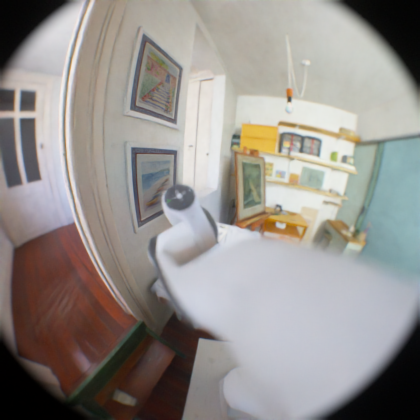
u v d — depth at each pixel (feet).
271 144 5.034
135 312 1.766
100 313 1.649
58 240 3.155
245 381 0.398
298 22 0.898
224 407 0.478
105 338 1.245
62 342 0.802
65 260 2.521
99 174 1.014
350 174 4.450
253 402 0.244
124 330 1.512
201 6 0.993
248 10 0.980
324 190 4.816
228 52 2.537
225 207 7.801
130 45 0.746
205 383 0.786
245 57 2.653
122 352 1.221
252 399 0.264
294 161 5.664
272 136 4.903
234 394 0.332
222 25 1.513
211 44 2.118
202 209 0.995
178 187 0.873
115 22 0.410
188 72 1.840
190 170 5.745
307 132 4.882
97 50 0.490
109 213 1.200
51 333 0.811
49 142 2.800
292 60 2.187
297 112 4.745
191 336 2.656
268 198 6.860
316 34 0.985
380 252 1.992
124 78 0.928
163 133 1.838
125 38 0.646
